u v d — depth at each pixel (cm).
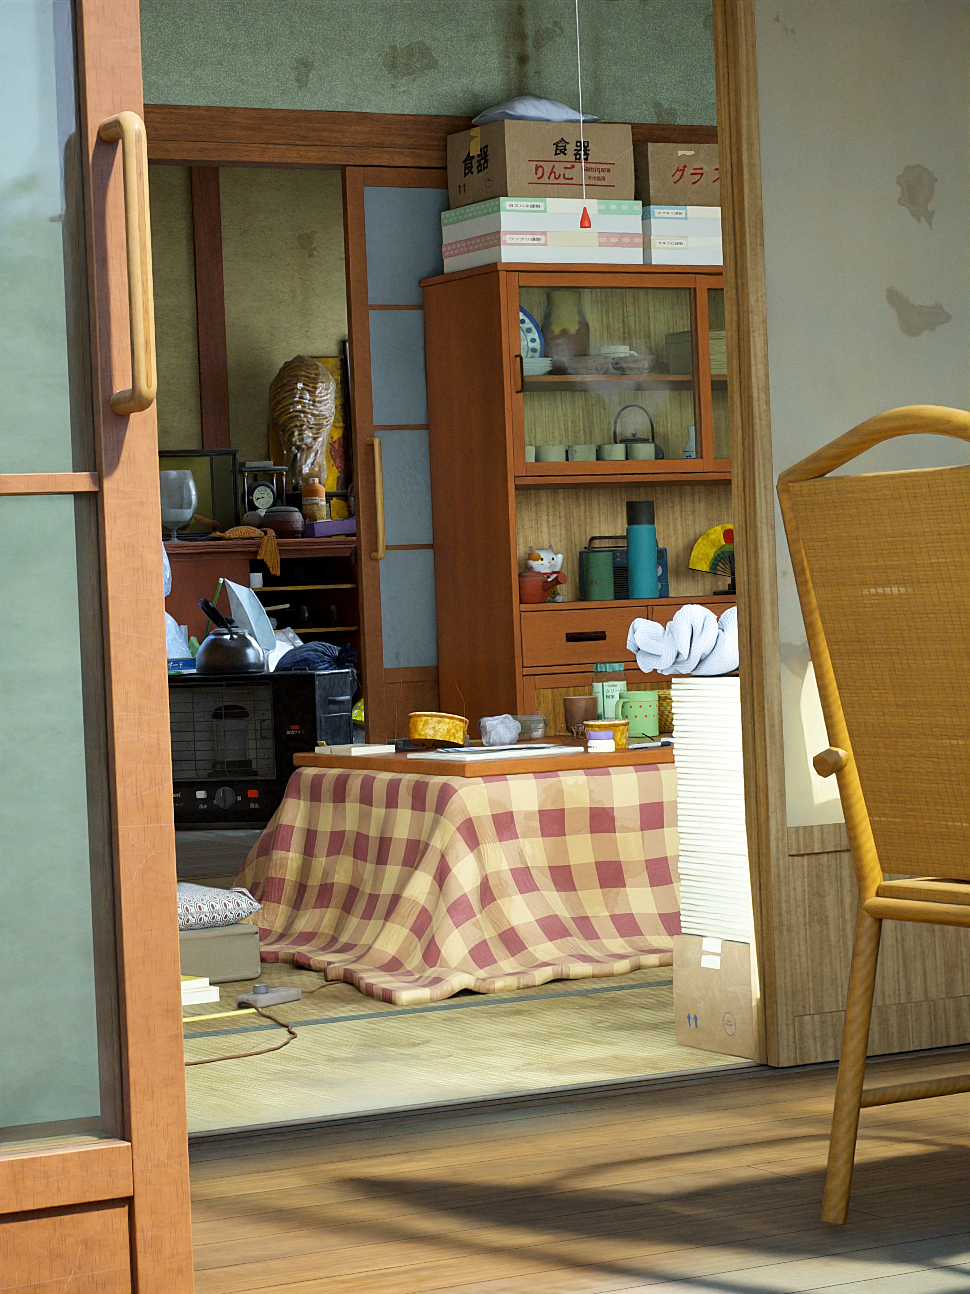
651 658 480.5
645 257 831.4
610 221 822.7
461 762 590.6
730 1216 353.0
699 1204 360.5
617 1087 444.7
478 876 578.5
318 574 1114.7
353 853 618.3
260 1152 406.1
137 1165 235.8
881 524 321.9
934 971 468.4
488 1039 499.5
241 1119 432.4
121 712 235.3
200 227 1125.8
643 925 596.9
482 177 819.1
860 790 340.5
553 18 861.9
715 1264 328.5
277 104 822.8
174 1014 237.2
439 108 845.2
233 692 1008.4
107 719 236.1
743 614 457.5
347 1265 335.5
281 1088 458.3
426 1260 336.4
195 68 811.9
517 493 853.2
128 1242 236.4
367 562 835.2
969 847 325.2
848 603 330.2
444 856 580.9
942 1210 351.5
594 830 599.1
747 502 455.0
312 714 969.8
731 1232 344.3
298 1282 328.2
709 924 478.1
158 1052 236.6
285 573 1111.2
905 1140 395.7
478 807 586.5
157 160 809.5
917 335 466.4
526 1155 396.1
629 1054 477.4
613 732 606.5
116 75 235.3
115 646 235.1
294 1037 508.9
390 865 603.2
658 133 875.9
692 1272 325.2
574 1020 517.2
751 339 452.5
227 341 1132.2
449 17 846.8
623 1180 376.9
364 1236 350.3
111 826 236.3
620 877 598.9
